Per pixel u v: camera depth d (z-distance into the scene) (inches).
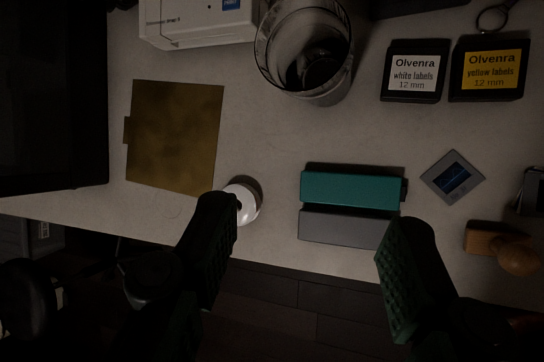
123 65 19.47
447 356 2.41
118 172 20.50
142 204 19.98
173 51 17.97
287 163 16.04
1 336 58.27
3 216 61.32
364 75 14.22
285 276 49.86
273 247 16.80
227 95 16.94
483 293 13.27
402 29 13.45
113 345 2.56
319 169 15.45
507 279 12.89
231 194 3.99
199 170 18.03
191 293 2.75
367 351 46.04
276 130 16.08
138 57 18.96
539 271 12.45
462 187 13.11
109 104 20.22
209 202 3.76
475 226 13.14
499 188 12.69
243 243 17.46
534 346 29.81
